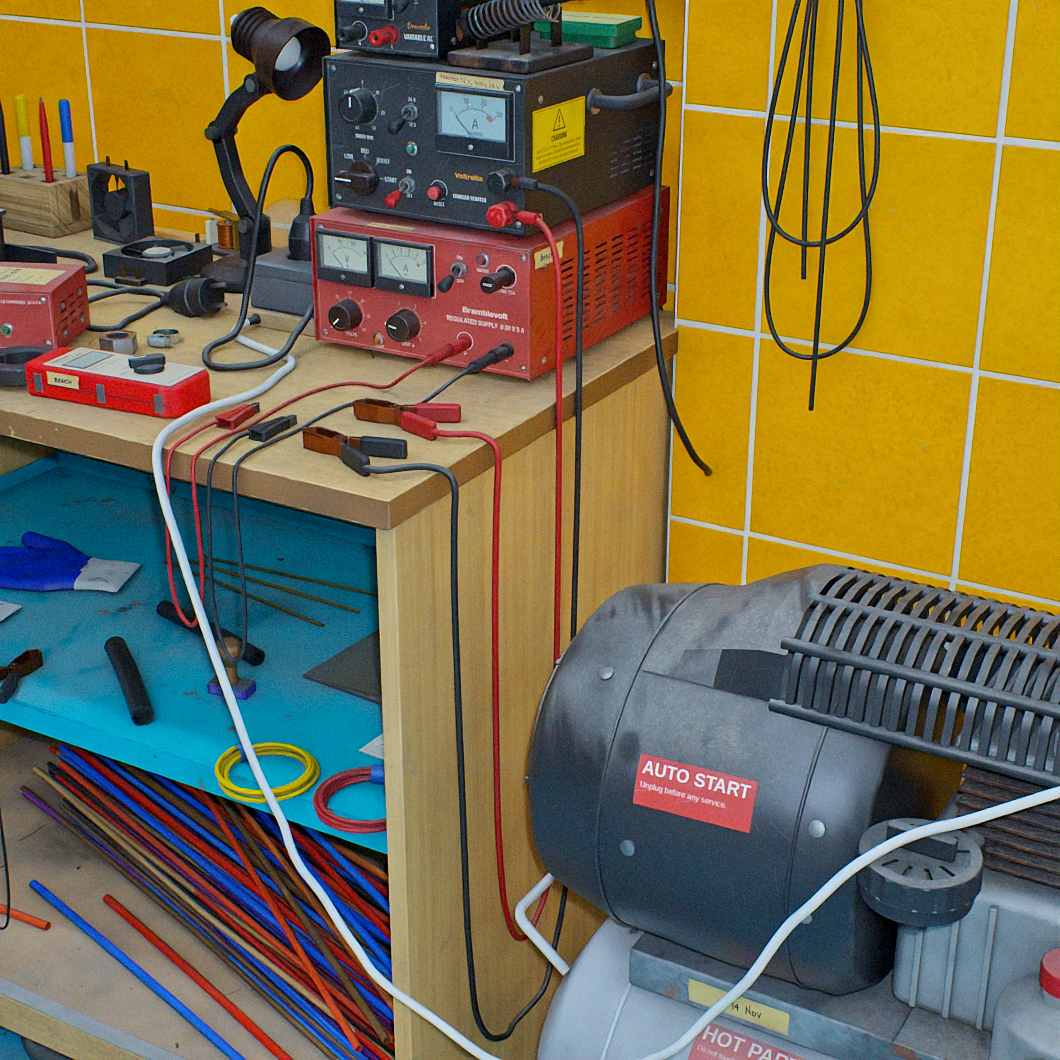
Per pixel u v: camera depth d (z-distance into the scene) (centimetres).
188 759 161.0
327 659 178.2
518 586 154.2
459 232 153.6
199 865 196.3
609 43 157.5
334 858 195.6
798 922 118.0
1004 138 147.8
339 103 152.6
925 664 121.5
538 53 148.1
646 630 133.6
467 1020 162.7
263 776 145.2
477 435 141.4
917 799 132.5
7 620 186.0
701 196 163.4
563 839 133.8
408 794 144.8
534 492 153.2
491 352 151.3
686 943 134.1
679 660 130.2
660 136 157.1
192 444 141.3
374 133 153.9
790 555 171.8
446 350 152.1
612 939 147.9
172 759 162.1
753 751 125.0
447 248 152.8
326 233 157.8
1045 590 159.6
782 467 168.9
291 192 199.9
